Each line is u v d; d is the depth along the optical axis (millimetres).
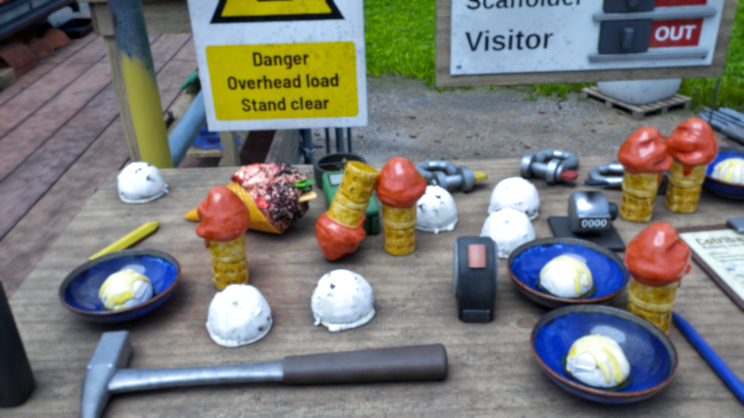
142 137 1127
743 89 10821
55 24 5499
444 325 664
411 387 591
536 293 647
